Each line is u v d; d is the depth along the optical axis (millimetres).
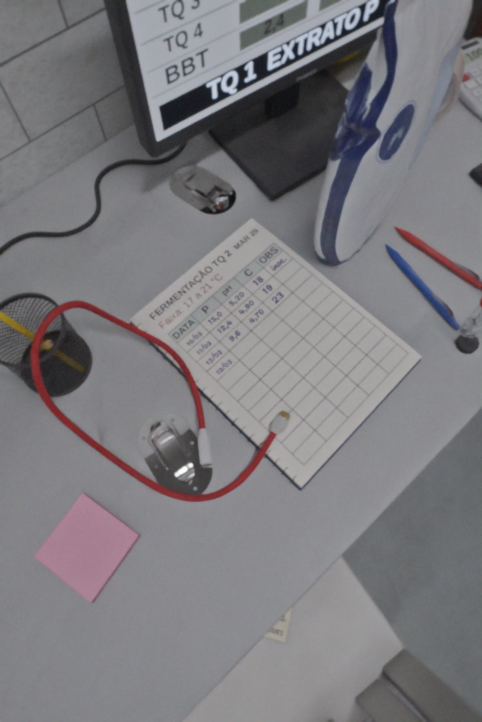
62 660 460
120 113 688
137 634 468
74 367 529
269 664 723
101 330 589
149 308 587
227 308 587
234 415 537
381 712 644
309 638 736
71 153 679
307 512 510
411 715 606
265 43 540
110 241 637
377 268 621
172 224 647
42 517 508
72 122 645
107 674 456
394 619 1132
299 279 602
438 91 472
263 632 469
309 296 593
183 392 559
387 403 554
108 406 553
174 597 480
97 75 621
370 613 749
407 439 539
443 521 1213
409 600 1147
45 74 573
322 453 522
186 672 456
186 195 663
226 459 531
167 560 493
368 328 577
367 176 469
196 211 655
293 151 678
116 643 465
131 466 528
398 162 493
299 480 511
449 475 1255
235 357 563
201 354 564
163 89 506
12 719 443
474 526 1208
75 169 682
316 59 610
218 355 564
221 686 713
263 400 544
